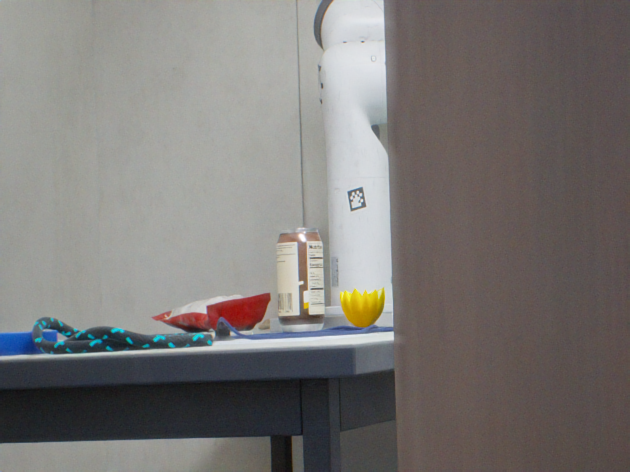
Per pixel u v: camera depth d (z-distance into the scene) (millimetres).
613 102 513
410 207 646
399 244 657
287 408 1801
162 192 3376
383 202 2688
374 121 2705
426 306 636
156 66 3375
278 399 1804
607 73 516
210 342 1904
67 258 3307
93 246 3396
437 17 620
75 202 3338
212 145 3342
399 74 652
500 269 582
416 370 646
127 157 3398
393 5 654
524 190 565
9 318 3120
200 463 3364
